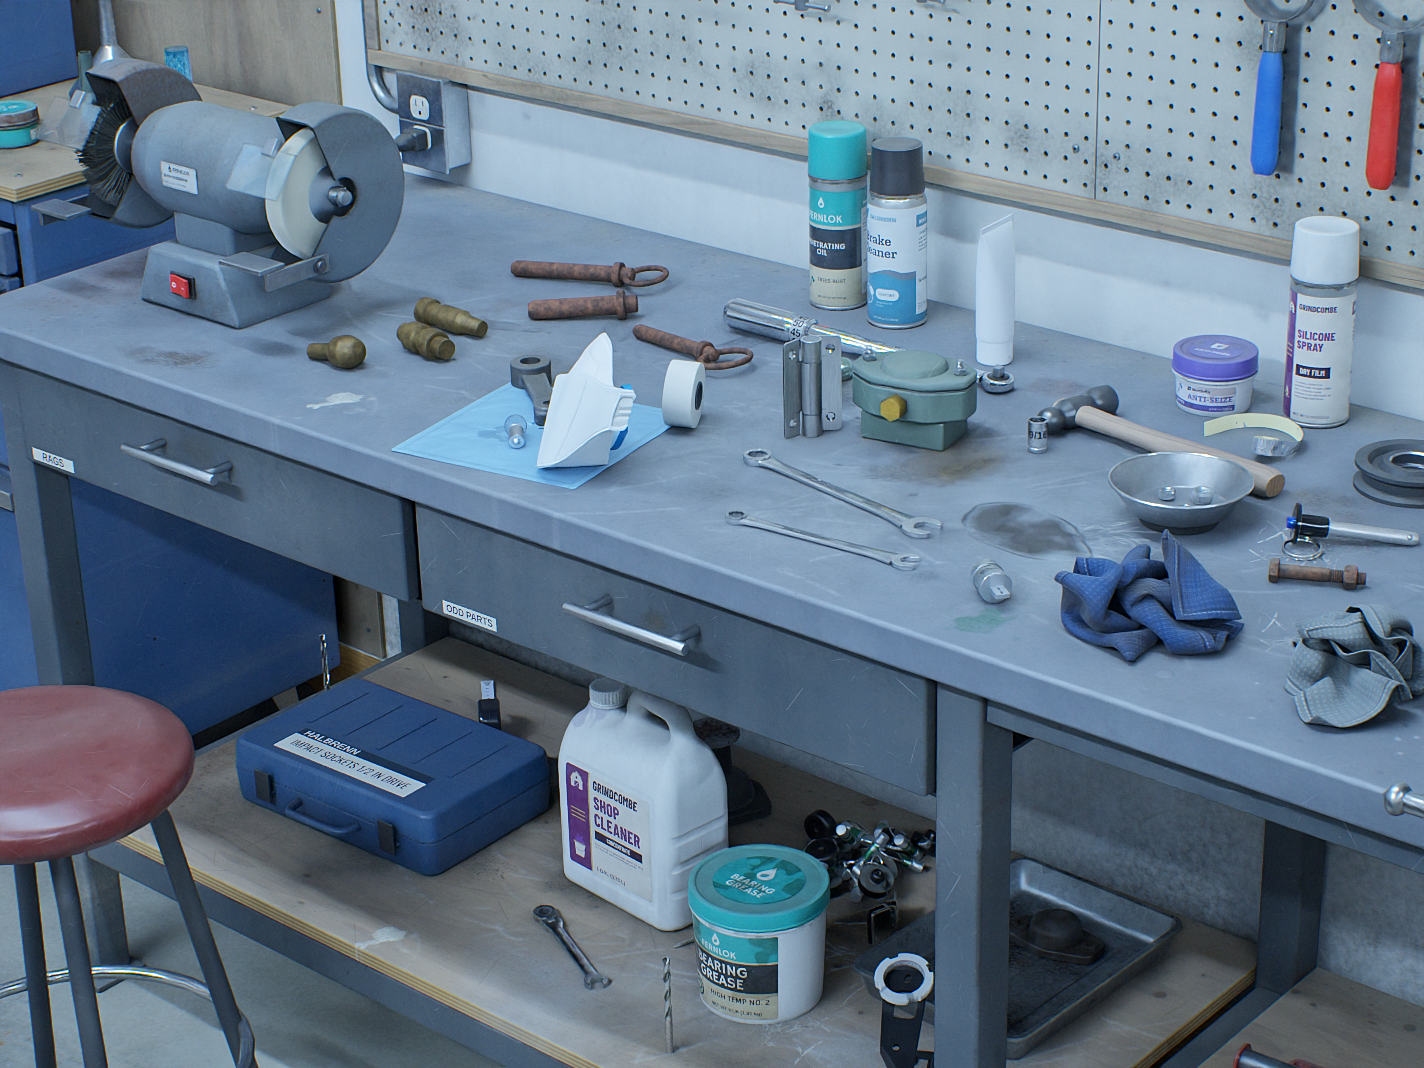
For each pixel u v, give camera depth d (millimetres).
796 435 2846
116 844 3484
